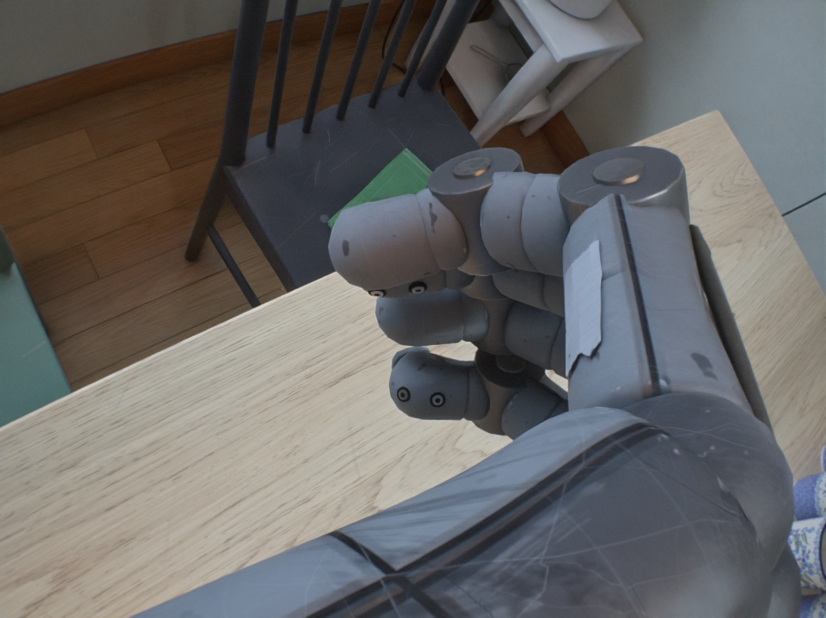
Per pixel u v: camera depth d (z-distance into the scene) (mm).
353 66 831
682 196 73
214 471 438
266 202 839
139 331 1152
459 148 1003
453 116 1019
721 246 746
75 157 1191
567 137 1676
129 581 392
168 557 407
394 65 1590
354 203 891
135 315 1157
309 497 460
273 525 443
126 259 1180
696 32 1261
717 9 1198
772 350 732
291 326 494
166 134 1287
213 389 455
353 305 521
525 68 1286
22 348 661
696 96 1332
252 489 445
